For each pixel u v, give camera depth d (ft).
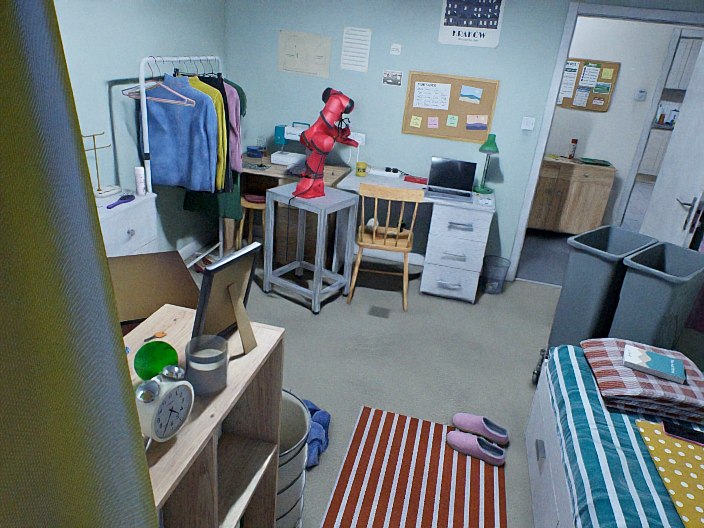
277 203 13.351
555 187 16.494
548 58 11.713
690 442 5.601
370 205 13.715
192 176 10.430
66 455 0.987
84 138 9.012
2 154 0.777
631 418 5.921
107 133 9.560
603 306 8.425
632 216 20.991
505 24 11.661
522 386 9.483
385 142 13.260
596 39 15.724
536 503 6.675
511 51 11.833
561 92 16.442
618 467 5.174
